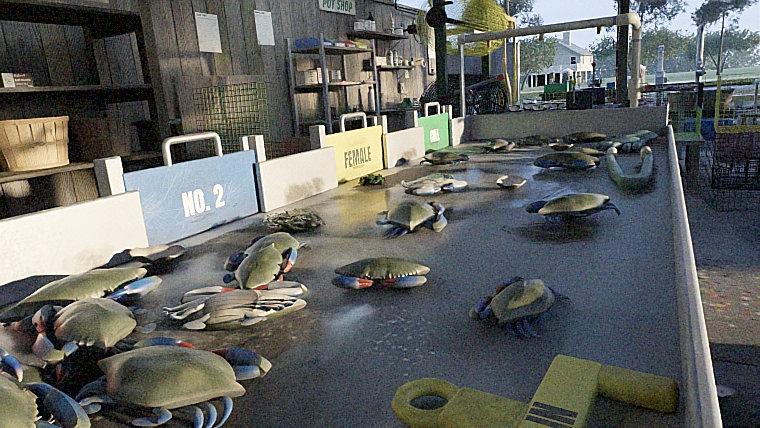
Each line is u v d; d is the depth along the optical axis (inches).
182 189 32.61
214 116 141.13
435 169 53.45
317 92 199.34
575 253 24.50
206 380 13.78
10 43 104.93
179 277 25.45
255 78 165.80
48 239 24.87
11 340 19.62
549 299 18.01
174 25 140.04
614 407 12.91
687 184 180.43
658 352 15.29
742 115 197.09
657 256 23.26
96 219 26.96
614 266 22.44
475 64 484.61
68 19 104.51
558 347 16.01
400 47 260.19
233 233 33.24
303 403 14.10
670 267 21.83
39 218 24.46
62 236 25.45
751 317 85.92
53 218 25.03
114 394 13.86
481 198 38.02
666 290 19.57
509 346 16.30
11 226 23.41
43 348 15.75
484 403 12.46
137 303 22.42
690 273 17.55
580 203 29.61
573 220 30.22
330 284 22.91
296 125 184.87
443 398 13.53
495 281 21.78
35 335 19.91
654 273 21.32
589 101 125.64
